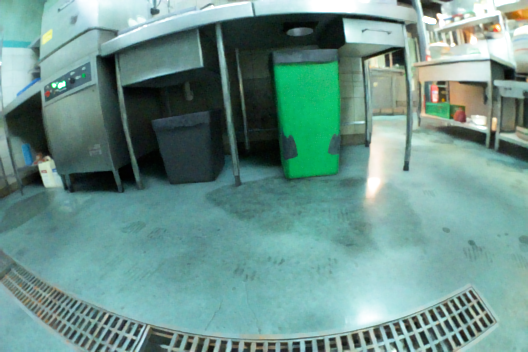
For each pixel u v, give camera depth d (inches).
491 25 66.93
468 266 12.04
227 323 14.36
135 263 22.22
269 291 17.56
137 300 16.54
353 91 59.73
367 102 56.60
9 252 19.38
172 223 31.53
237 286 18.61
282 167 52.04
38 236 26.02
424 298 11.69
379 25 30.33
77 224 31.39
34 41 53.25
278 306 15.68
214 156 47.97
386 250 19.36
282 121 40.57
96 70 36.05
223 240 26.46
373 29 29.56
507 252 9.74
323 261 20.31
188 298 17.25
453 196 24.89
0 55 33.84
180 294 17.74
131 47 37.48
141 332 12.91
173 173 47.76
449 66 54.99
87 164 43.24
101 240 26.81
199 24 32.66
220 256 23.38
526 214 11.67
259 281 19.00
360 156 52.84
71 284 17.00
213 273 20.65
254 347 11.93
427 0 140.56
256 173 50.03
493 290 7.52
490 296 7.27
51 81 37.73
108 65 39.74
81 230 29.39
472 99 61.84
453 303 9.72
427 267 14.83
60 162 44.50
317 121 39.85
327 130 40.25
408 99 34.78
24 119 61.26
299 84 37.88
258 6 30.74
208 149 45.32
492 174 26.45
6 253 18.82
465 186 26.34
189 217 33.07
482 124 45.59
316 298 15.79
